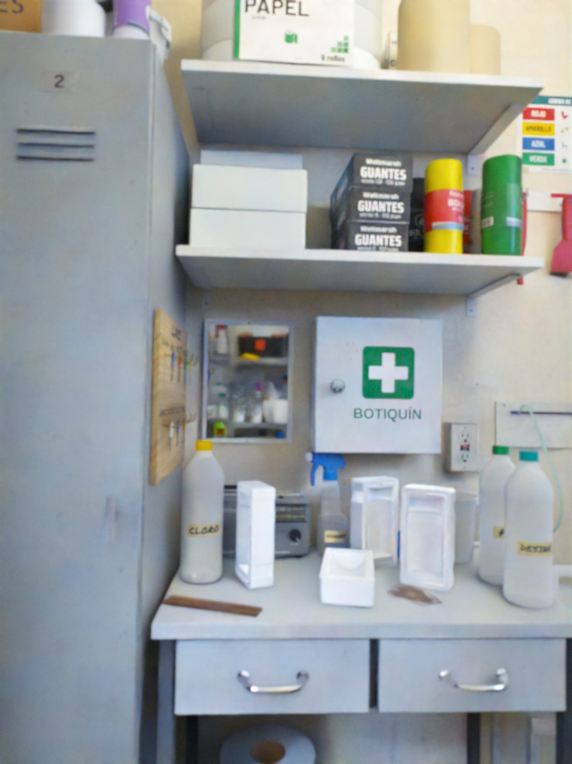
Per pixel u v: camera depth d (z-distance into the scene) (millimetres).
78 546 862
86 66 883
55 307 870
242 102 1157
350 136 1298
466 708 891
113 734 857
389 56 1272
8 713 850
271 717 1316
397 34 1192
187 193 1313
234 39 1123
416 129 1258
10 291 867
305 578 1092
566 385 1376
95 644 860
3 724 849
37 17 983
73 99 880
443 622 889
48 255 872
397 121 1224
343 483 1287
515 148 1385
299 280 1235
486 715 1344
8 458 860
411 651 889
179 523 1292
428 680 889
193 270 1131
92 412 869
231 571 1127
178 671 869
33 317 868
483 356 1367
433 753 1334
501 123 1212
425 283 1241
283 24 1124
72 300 872
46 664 855
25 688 852
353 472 1342
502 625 891
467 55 1117
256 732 1243
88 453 867
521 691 897
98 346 872
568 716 913
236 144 1350
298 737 1228
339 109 1178
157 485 998
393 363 1234
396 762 1329
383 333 1235
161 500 1043
